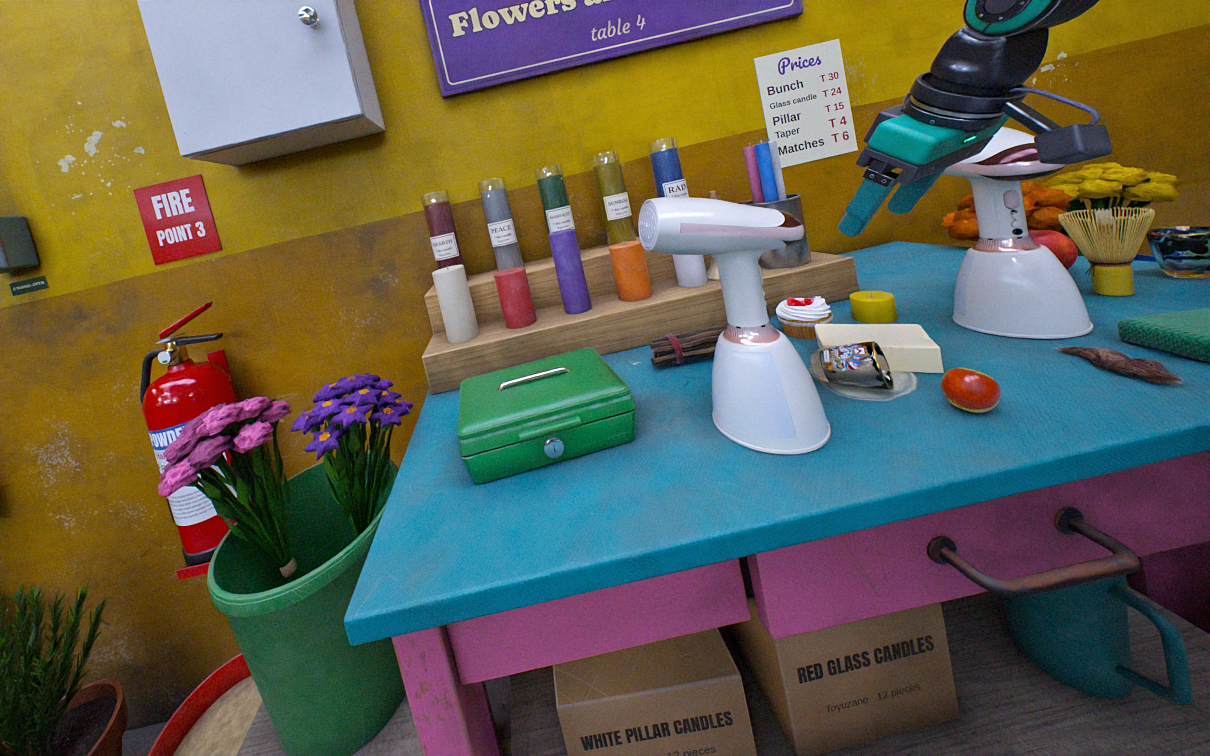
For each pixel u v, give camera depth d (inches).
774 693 21.60
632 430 16.19
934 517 12.38
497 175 34.19
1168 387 12.92
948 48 12.77
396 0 33.17
